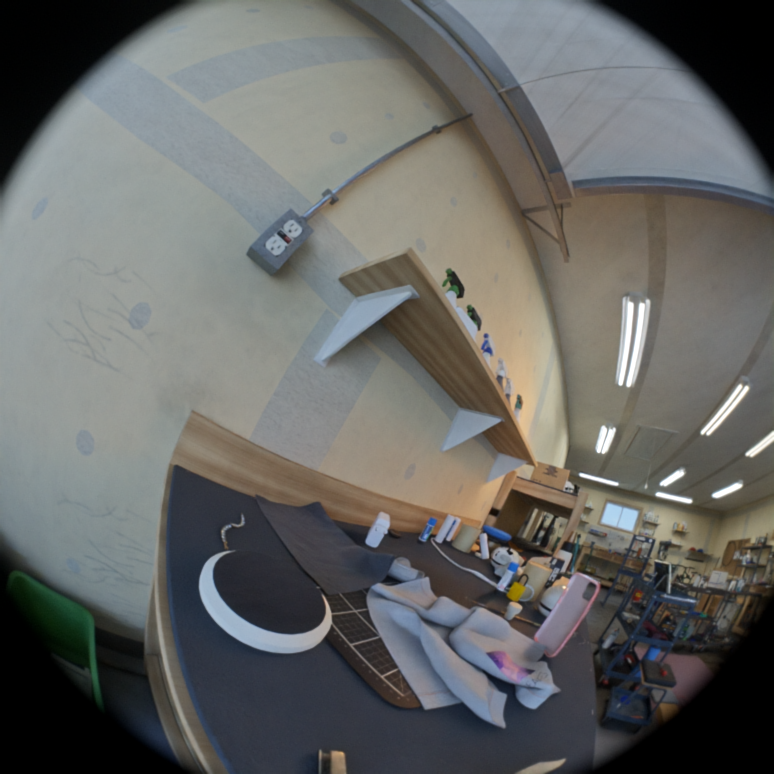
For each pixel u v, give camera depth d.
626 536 3.801
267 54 0.187
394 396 0.687
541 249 1.409
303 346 0.496
